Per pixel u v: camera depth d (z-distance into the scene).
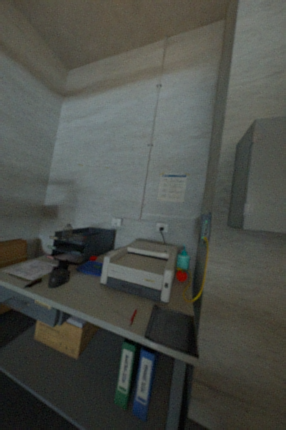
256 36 0.538
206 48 0.983
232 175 0.521
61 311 0.464
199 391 0.493
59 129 1.386
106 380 0.556
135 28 1.049
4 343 0.776
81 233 0.989
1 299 0.541
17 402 0.553
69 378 0.553
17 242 1.117
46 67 1.222
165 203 0.976
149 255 0.691
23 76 1.074
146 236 0.999
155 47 1.117
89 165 1.223
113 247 1.075
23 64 1.065
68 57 1.294
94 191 1.181
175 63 1.049
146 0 0.905
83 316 0.397
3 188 1.044
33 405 0.549
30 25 1.076
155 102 1.073
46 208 1.344
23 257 1.134
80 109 1.319
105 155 1.178
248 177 0.379
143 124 1.089
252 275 0.474
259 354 0.450
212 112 0.930
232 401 0.461
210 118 0.931
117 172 1.125
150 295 0.476
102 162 1.181
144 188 1.015
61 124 1.383
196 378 0.499
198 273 0.688
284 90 0.493
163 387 0.549
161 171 1.007
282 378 0.427
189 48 1.024
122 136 1.141
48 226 1.314
